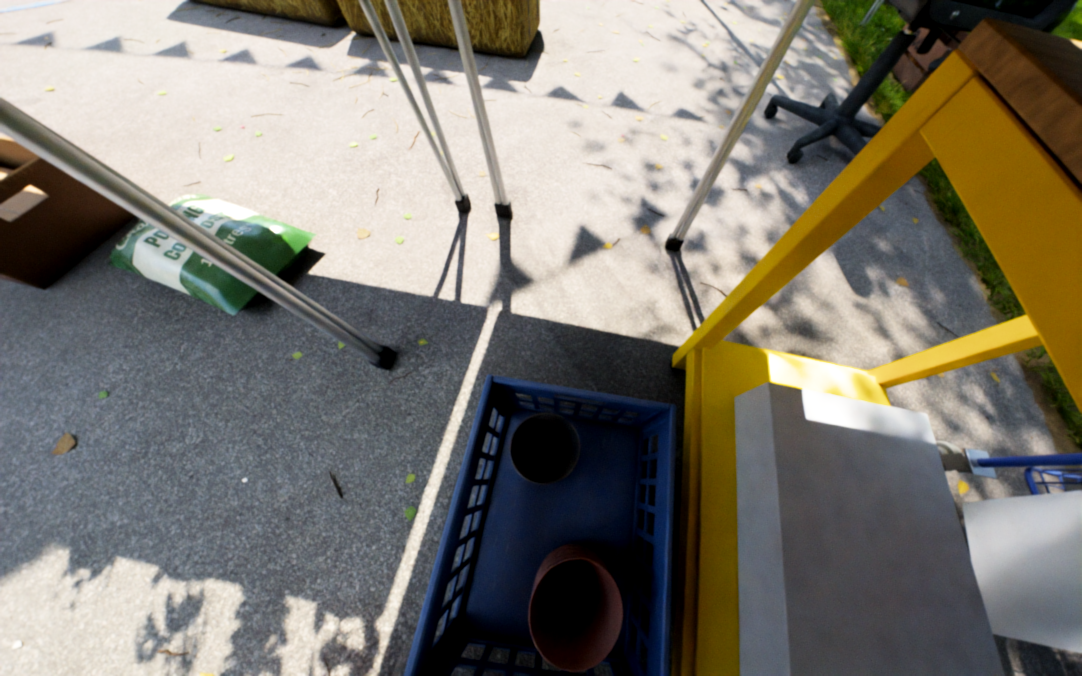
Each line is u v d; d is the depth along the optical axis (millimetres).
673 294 825
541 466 498
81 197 682
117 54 1078
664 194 999
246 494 540
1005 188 158
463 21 456
